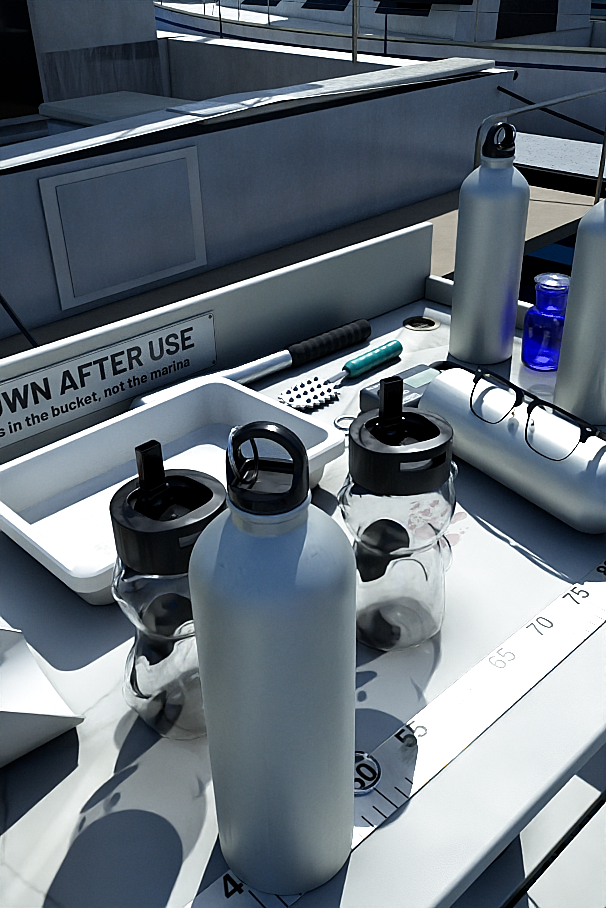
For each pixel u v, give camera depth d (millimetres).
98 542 759
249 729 409
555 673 614
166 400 880
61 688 615
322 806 444
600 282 844
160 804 529
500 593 690
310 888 475
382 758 552
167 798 533
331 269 1102
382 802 524
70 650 648
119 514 495
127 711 594
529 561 724
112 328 909
